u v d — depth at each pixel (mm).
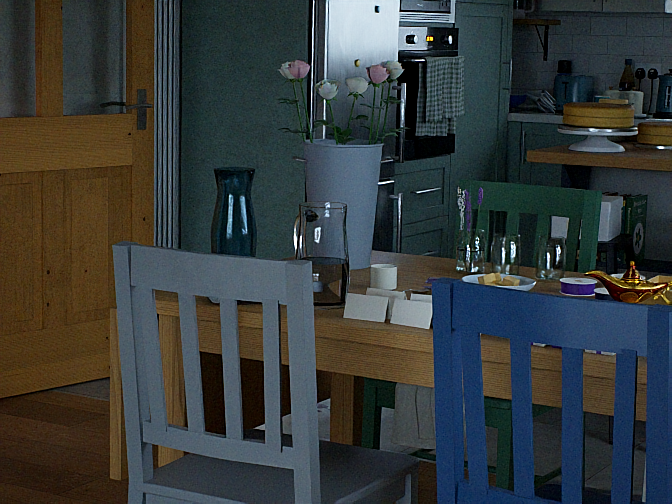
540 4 8059
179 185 6234
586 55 7953
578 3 7582
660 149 5372
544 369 2750
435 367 2443
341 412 3833
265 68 5927
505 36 7429
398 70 3491
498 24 7363
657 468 2257
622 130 5123
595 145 5181
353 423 3822
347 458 3020
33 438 4754
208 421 3486
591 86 7744
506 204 3988
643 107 7826
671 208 5416
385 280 3265
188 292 2665
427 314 2872
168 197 6028
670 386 2224
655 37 7748
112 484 4298
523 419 2372
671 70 7380
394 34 6305
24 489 4235
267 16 5894
